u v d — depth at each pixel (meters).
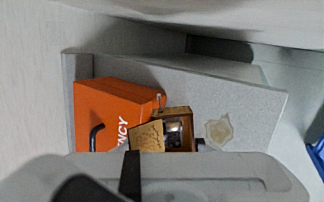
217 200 0.110
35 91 0.401
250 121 0.369
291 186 0.116
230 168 0.145
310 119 1.083
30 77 0.384
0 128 0.357
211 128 0.409
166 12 0.325
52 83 0.433
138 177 0.119
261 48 1.096
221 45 1.190
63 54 0.425
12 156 0.391
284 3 0.163
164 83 0.431
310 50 0.918
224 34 0.706
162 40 0.887
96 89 0.374
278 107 0.340
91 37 0.502
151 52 0.821
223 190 0.125
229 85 0.368
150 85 0.449
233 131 0.390
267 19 0.255
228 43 1.168
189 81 0.403
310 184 1.179
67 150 0.525
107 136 0.396
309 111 1.075
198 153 0.166
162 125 0.227
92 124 0.407
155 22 0.581
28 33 0.360
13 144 0.387
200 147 0.204
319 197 1.176
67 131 0.499
